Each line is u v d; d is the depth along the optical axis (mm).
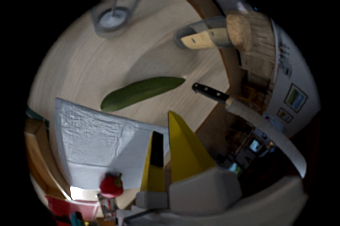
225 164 7613
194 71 189
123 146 205
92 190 214
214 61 195
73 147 119
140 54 112
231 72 1342
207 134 2204
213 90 170
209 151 3178
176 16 76
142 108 181
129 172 274
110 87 120
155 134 77
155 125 226
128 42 86
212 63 197
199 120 319
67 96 72
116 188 192
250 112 119
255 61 858
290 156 54
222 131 2774
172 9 59
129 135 199
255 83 1808
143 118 196
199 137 2046
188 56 156
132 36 81
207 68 201
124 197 371
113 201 255
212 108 322
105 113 139
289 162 1205
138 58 115
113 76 112
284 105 1225
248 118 120
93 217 357
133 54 106
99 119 137
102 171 204
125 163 241
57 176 74
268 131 92
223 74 245
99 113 131
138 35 85
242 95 2231
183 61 160
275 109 1723
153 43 108
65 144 101
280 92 1120
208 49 162
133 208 51
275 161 2330
